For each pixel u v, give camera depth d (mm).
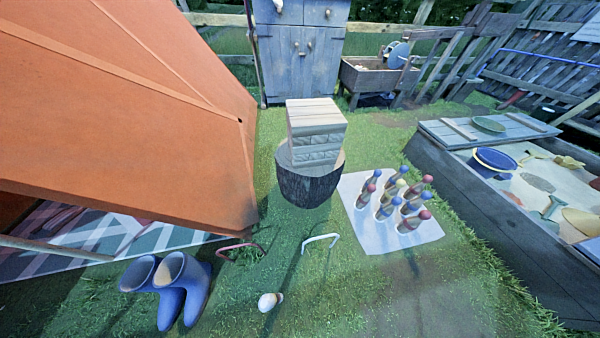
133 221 772
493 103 2109
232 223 611
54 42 332
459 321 583
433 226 831
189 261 501
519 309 610
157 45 728
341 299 611
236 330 540
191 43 999
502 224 706
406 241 769
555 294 585
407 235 790
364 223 824
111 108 388
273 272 662
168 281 482
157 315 557
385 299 618
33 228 735
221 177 625
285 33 1231
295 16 1167
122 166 380
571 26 1584
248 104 1394
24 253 665
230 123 761
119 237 726
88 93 360
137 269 478
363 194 787
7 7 353
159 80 651
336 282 648
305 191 698
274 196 925
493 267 690
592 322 517
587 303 522
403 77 1475
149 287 457
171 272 503
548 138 1098
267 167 1086
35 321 533
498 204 711
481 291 651
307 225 812
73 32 451
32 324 528
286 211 861
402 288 645
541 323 586
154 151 447
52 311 551
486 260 727
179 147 516
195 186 528
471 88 1914
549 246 585
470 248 770
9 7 356
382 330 557
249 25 1198
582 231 681
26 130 279
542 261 605
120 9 633
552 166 986
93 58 380
